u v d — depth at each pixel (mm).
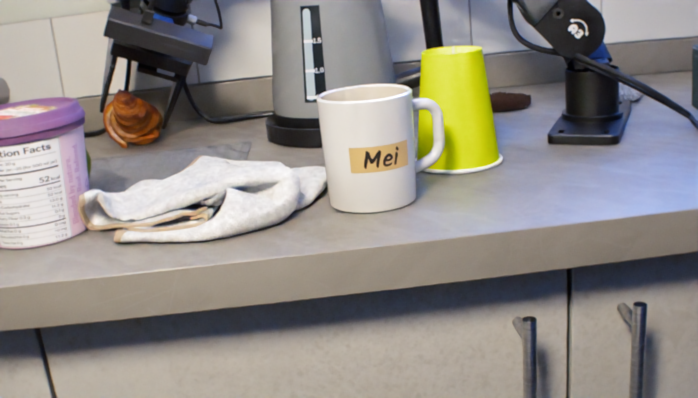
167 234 656
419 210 681
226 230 648
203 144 1009
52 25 1130
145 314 612
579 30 863
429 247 614
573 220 623
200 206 708
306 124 940
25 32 1127
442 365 690
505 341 688
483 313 679
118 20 891
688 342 705
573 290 679
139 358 666
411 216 668
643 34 1199
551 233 618
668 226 625
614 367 706
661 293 687
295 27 919
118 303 607
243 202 658
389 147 668
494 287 672
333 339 675
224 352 670
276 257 607
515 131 924
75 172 687
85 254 650
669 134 851
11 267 635
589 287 680
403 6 1160
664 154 778
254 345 671
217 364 673
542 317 684
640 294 686
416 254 615
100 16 1129
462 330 682
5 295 598
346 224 664
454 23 1173
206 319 660
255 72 1172
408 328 677
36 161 654
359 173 673
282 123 966
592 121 885
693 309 695
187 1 963
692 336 703
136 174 888
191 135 1070
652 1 1185
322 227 662
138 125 998
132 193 734
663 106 986
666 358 708
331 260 611
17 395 668
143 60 986
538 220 630
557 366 700
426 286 667
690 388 720
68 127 668
